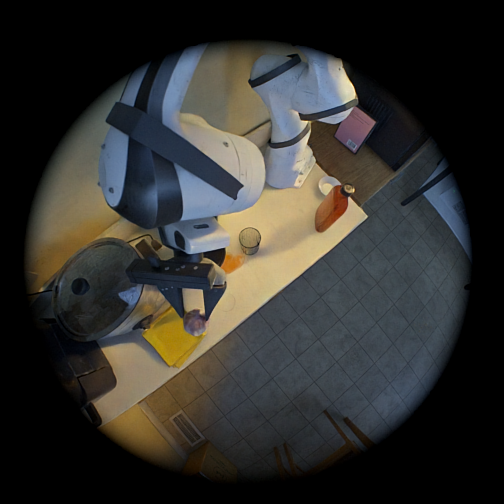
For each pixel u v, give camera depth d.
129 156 0.126
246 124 0.633
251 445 1.299
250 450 1.290
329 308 1.511
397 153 0.722
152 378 0.580
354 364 1.421
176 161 0.138
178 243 0.265
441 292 1.530
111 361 0.588
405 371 1.399
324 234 0.678
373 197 1.714
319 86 0.343
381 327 1.477
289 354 1.442
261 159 0.218
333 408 1.353
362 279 1.558
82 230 0.532
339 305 1.516
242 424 1.334
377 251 1.607
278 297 1.529
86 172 0.408
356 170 0.803
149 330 0.586
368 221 1.664
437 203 1.456
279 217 0.691
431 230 1.652
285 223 0.686
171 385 1.391
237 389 1.389
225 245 0.274
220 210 0.213
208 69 0.391
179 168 0.146
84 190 0.441
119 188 0.137
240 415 1.349
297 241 0.673
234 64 0.416
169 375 0.583
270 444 1.300
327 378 1.402
